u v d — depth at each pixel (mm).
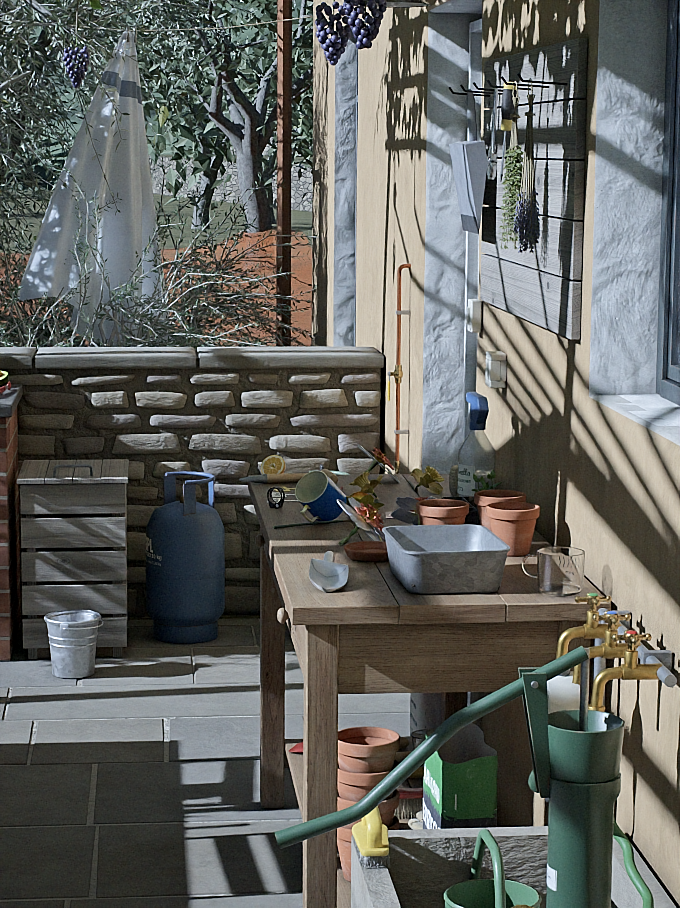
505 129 4368
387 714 6059
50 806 5189
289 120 10586
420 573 3750
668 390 3880
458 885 3485
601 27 3864
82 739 5776
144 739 5783
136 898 4555
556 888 2857
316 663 3712
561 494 4213
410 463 6573
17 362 7077
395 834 3614
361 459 7252
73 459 7162
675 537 3318
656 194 3918
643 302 3948
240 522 7254
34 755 5621
